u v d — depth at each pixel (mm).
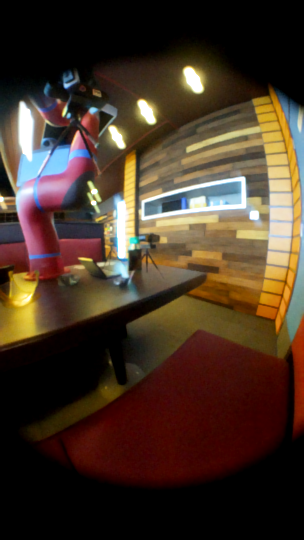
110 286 366
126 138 1914
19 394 422
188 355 442
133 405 260
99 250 1197
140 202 2563
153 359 911
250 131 993
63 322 182
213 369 368
